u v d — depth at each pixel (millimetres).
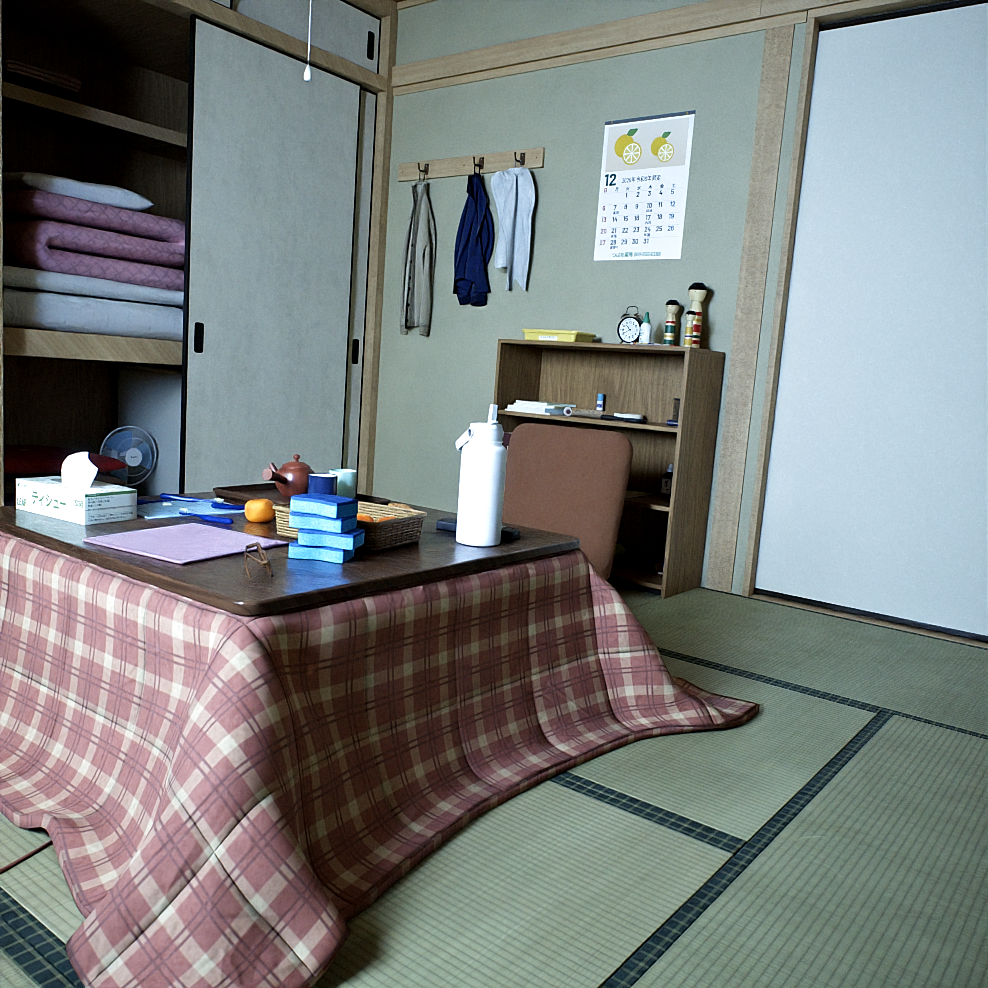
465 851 1384
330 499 1527
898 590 2983
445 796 1505
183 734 1184
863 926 1263
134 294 3463
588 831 1473
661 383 3395
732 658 2487
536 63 3651
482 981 1091
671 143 3319
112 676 1425
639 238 3425
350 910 1183
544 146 3663
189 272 3468
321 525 1522
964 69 2763
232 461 3754
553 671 1825
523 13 3682
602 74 3478
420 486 4210
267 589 1318
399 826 1393
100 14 3506
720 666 2407
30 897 1191
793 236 3096
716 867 1391
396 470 4298
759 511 3214
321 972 1044
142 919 1035
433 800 1483
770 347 3134
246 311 3703
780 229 3097
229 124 3516
